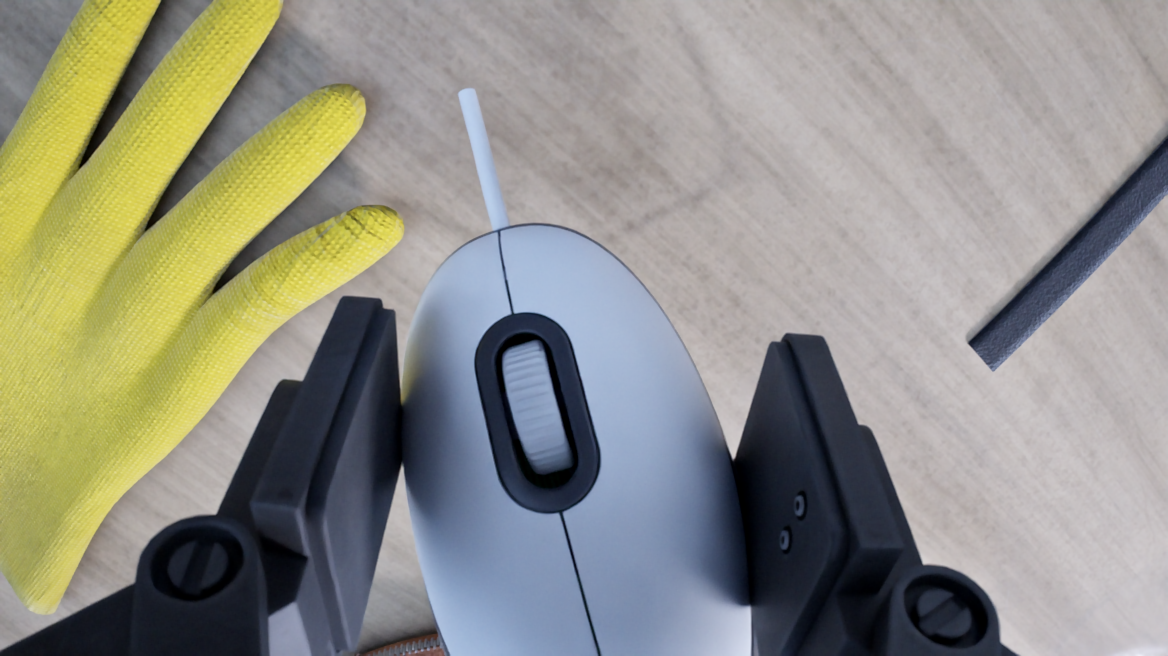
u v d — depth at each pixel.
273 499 0.073
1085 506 0.279
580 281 0.112
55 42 0.202
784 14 0.208
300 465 0.077
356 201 0.225
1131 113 0.220
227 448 0.255
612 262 0.119
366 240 0.216
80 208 0.206
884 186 0.228
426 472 0.107
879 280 0.239
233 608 0.065
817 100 0.218
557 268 0.113
